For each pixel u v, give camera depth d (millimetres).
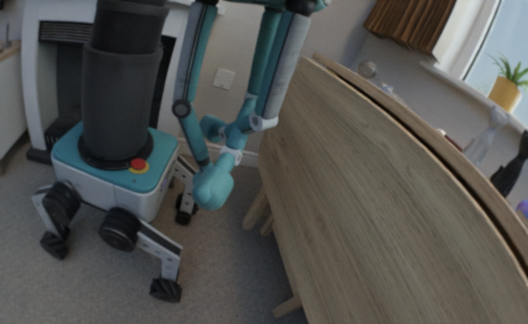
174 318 490
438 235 183
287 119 548
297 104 514
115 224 328
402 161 247
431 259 183
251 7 716
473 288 126
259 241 879
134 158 398
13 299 194
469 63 538
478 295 117
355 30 871
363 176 304
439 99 567
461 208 165
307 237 396
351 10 796
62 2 303
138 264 566
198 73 123
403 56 709
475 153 227
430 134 236
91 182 335
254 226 933
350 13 806
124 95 296
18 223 358
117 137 335
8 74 307
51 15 307
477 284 123
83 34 420
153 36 281
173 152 491
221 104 982
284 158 528
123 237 331
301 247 406
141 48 273
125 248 353
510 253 101
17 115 434
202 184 127
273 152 588
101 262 495
